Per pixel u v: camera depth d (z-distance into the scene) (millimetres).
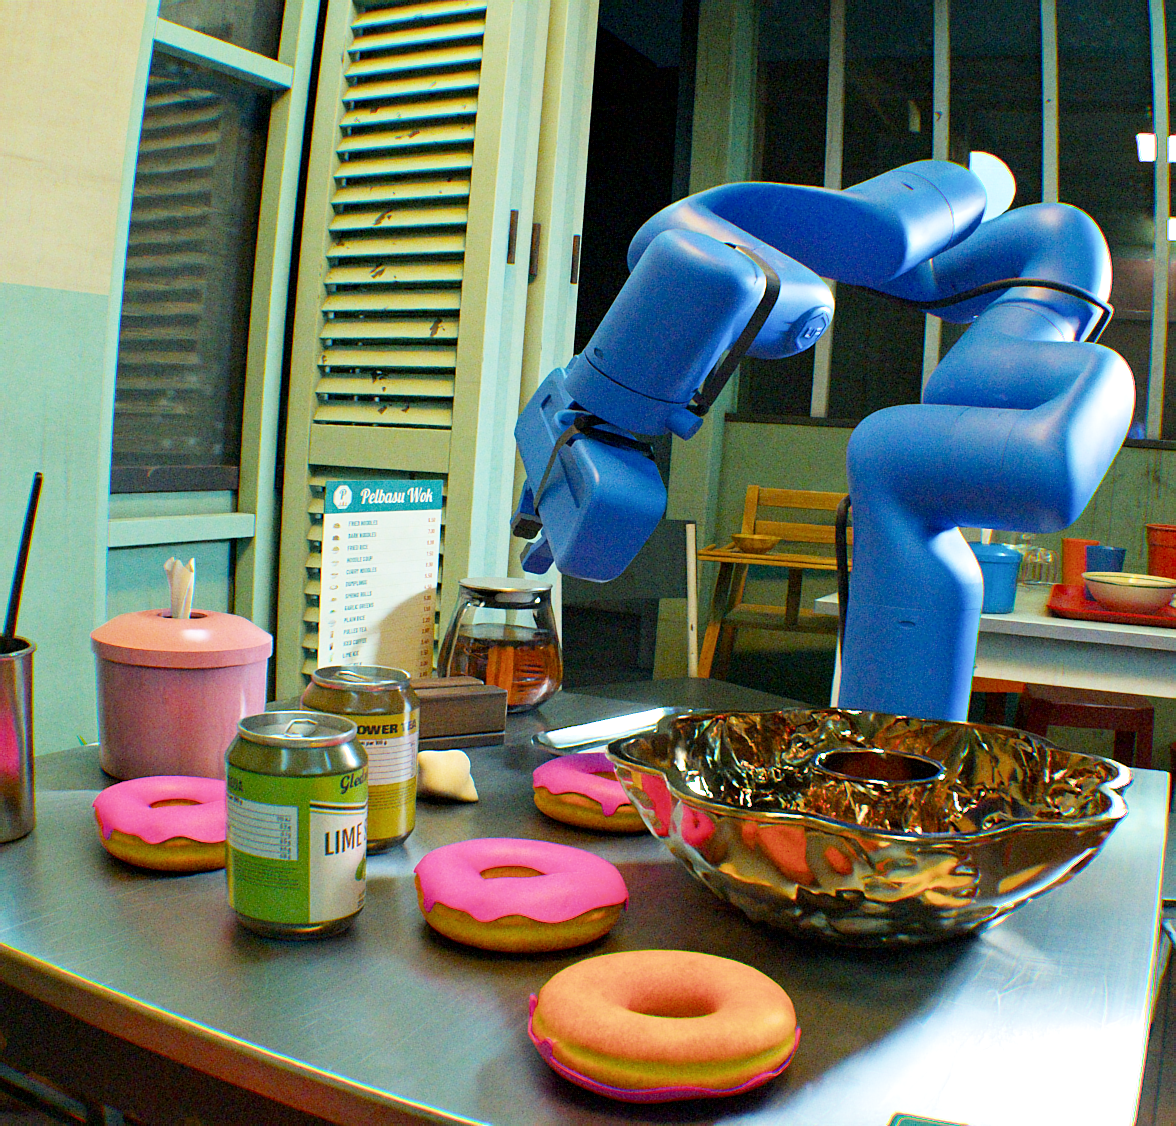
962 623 846
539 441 856
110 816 636
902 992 532
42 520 1498
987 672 1933
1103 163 5260
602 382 761
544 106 1879
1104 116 5231
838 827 523
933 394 916
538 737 941
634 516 747
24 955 509
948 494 821
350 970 533
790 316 774
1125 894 659
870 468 852
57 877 608
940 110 3284
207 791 690
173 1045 467
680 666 3617
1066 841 536
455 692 943
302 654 1955
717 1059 415
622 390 758
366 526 1019
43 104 1389
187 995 489
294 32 1821
